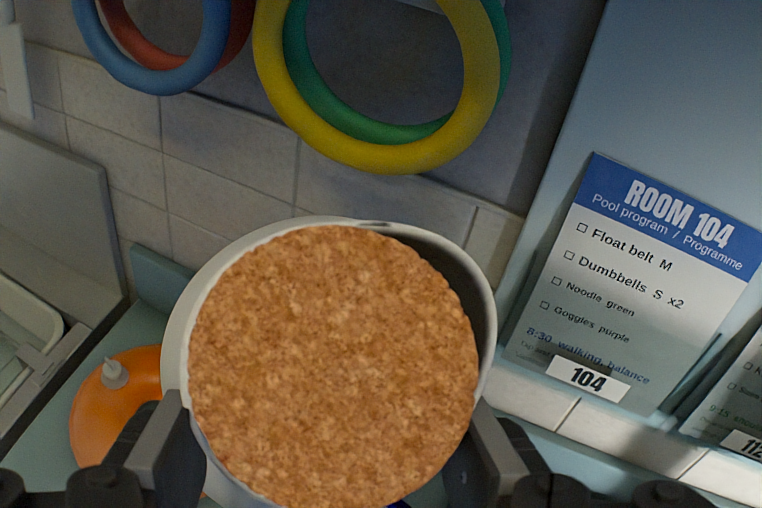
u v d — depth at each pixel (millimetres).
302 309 104
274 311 103
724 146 342
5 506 68
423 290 108
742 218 366
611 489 608
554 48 369
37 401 646
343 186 512
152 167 597
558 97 390
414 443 103
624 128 367
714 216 374
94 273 764
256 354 101
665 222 392
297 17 375
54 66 561
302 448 100
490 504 95
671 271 411
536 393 580
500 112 416
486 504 96
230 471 97
